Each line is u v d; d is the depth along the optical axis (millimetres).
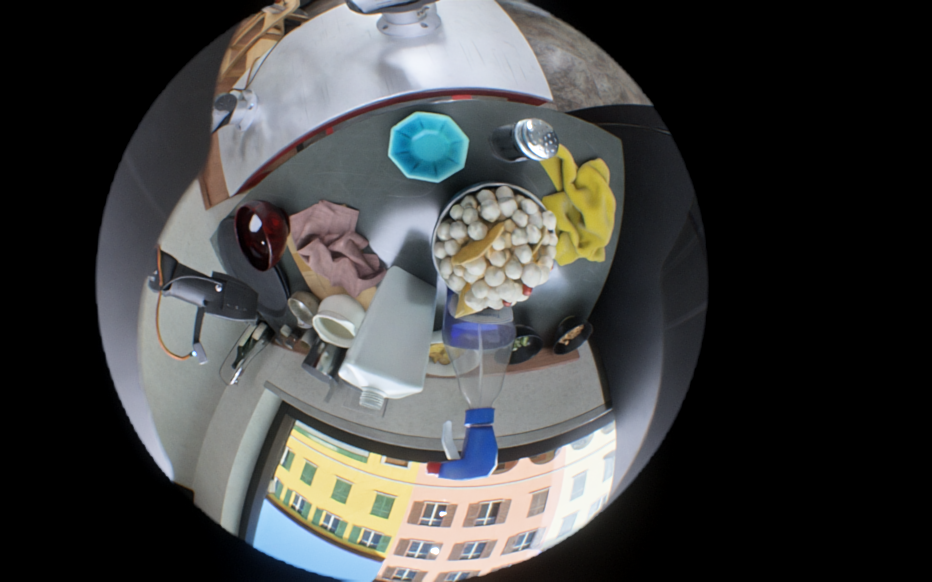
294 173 228
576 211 162
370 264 305
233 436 222
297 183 239
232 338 530
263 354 573
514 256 142
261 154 232
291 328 563
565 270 225
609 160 78
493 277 134
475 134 155
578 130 84
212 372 366
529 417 238
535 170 157
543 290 261
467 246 155
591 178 107
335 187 237
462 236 149
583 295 237
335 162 212
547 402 245
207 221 404
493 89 119
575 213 165
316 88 145
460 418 302
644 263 87
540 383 293
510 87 103
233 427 256
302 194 251
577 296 244
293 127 197
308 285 386
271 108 160
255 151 226
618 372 127
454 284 175
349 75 131
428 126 150
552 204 166
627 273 147
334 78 133
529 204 117
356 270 286
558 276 236
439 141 167
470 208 138
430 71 119
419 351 208
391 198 235
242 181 276
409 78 133
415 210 239
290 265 361
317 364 352
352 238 265
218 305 200
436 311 345
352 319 324
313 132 225
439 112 146
